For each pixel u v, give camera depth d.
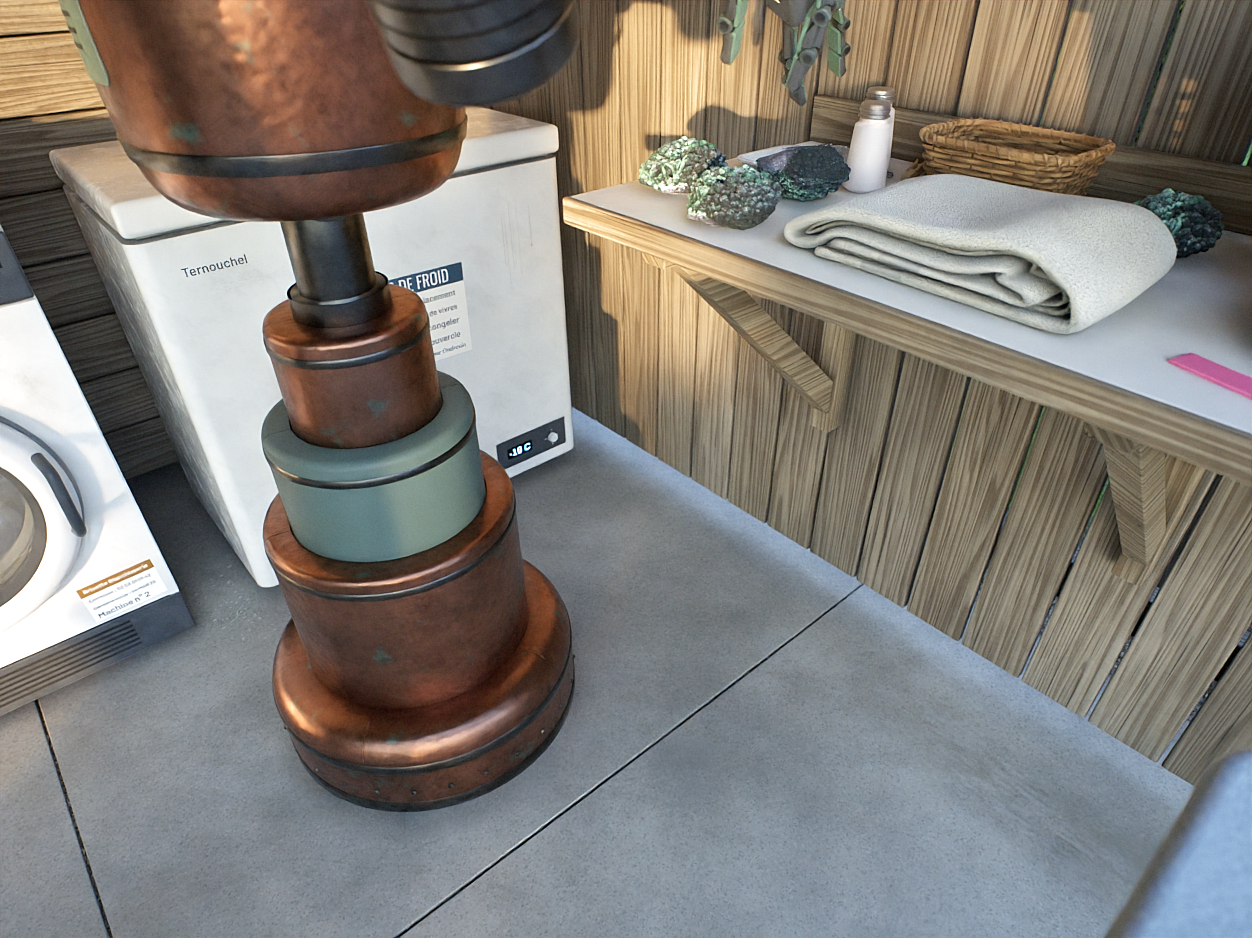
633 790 1.307
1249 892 0.293
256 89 0.675
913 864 1.198
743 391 1.673
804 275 0.779
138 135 0.722
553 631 1.342
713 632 1.601
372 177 0.770
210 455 1.451
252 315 1.377
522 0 0.343
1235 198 0.881
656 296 1.762
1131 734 1.288
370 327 0.952
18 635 1.364
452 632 1.143
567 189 1.846
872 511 1.531
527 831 1.247
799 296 0.777
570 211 1.003
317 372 0.943
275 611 1.652
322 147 0.725
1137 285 0.686
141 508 1.949
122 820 1.259
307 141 0.716
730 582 1.723
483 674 1.233
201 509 1.944
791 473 1.663
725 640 1.583
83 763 1.346
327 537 1.053
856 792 1.301
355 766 1.178
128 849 1.219
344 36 0.680
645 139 1.585
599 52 1.581
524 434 1.946
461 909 1.146
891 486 1.469
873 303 0.719
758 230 0.894
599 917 1.136
